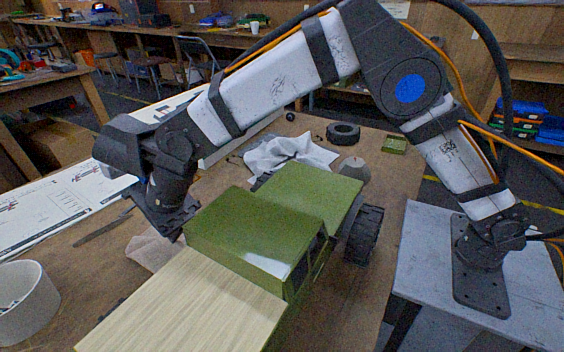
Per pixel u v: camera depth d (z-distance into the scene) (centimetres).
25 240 51.2
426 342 54.9
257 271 25.3
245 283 27.3
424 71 22.9
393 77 23.3
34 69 158.0
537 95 226.1
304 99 298.0
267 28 307.9
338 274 44.8
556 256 132.6
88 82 165.7
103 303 41.3
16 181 146.0
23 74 152.6
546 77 177.6
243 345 22.5
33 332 37.6
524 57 174.8
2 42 602.2
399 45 21.8
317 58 23.8
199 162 71.0
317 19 22.9
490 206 33.3
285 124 94.5
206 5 331.7
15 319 34.8
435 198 170.3
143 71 387.3
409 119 26.9
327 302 40.8
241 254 26.0
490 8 213.1
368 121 269.5
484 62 232.7
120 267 46.7
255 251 26.2
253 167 68.7
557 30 200.7
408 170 69.6
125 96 348.1
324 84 25.3
